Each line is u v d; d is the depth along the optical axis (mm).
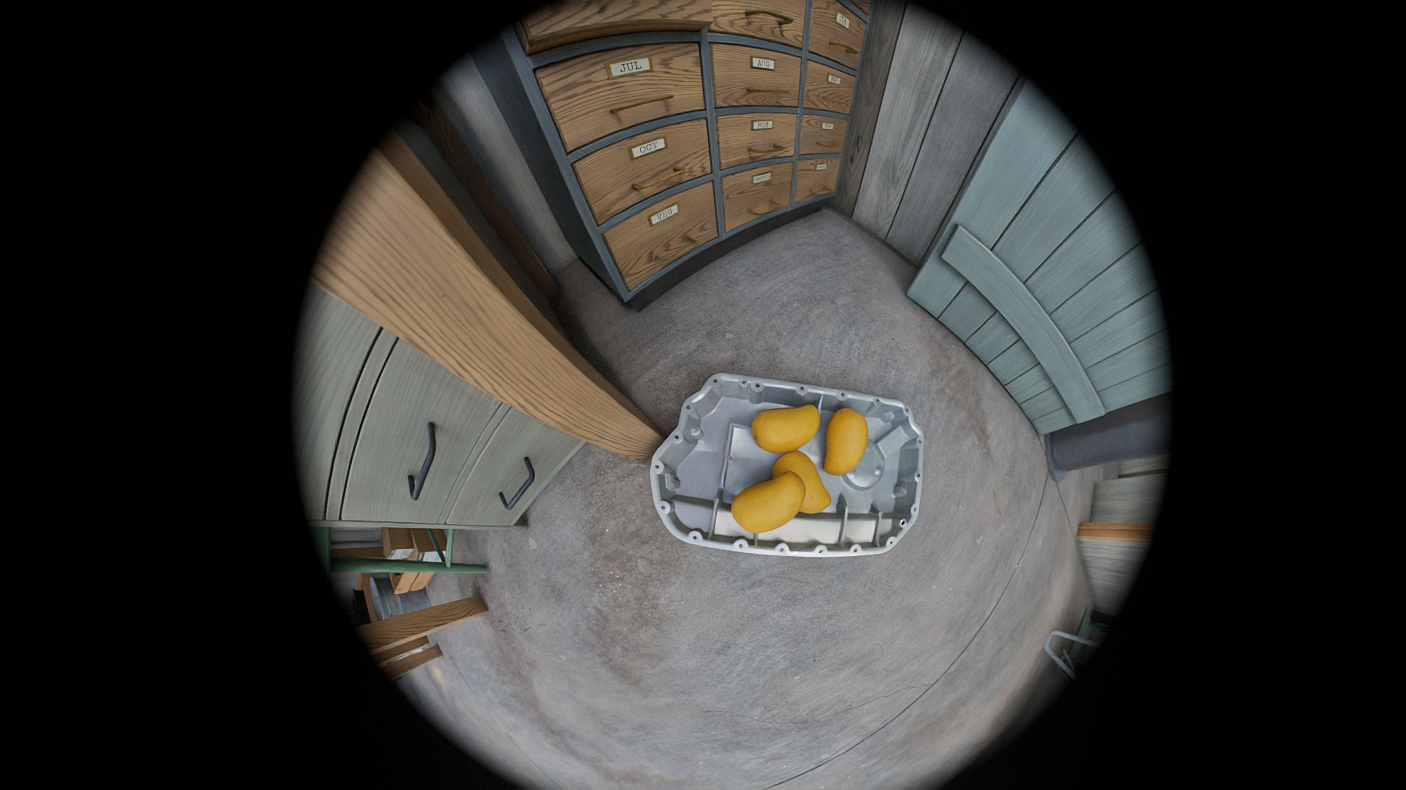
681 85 129
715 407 475
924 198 387
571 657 292
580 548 404
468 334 83
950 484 411
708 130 235
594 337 548
